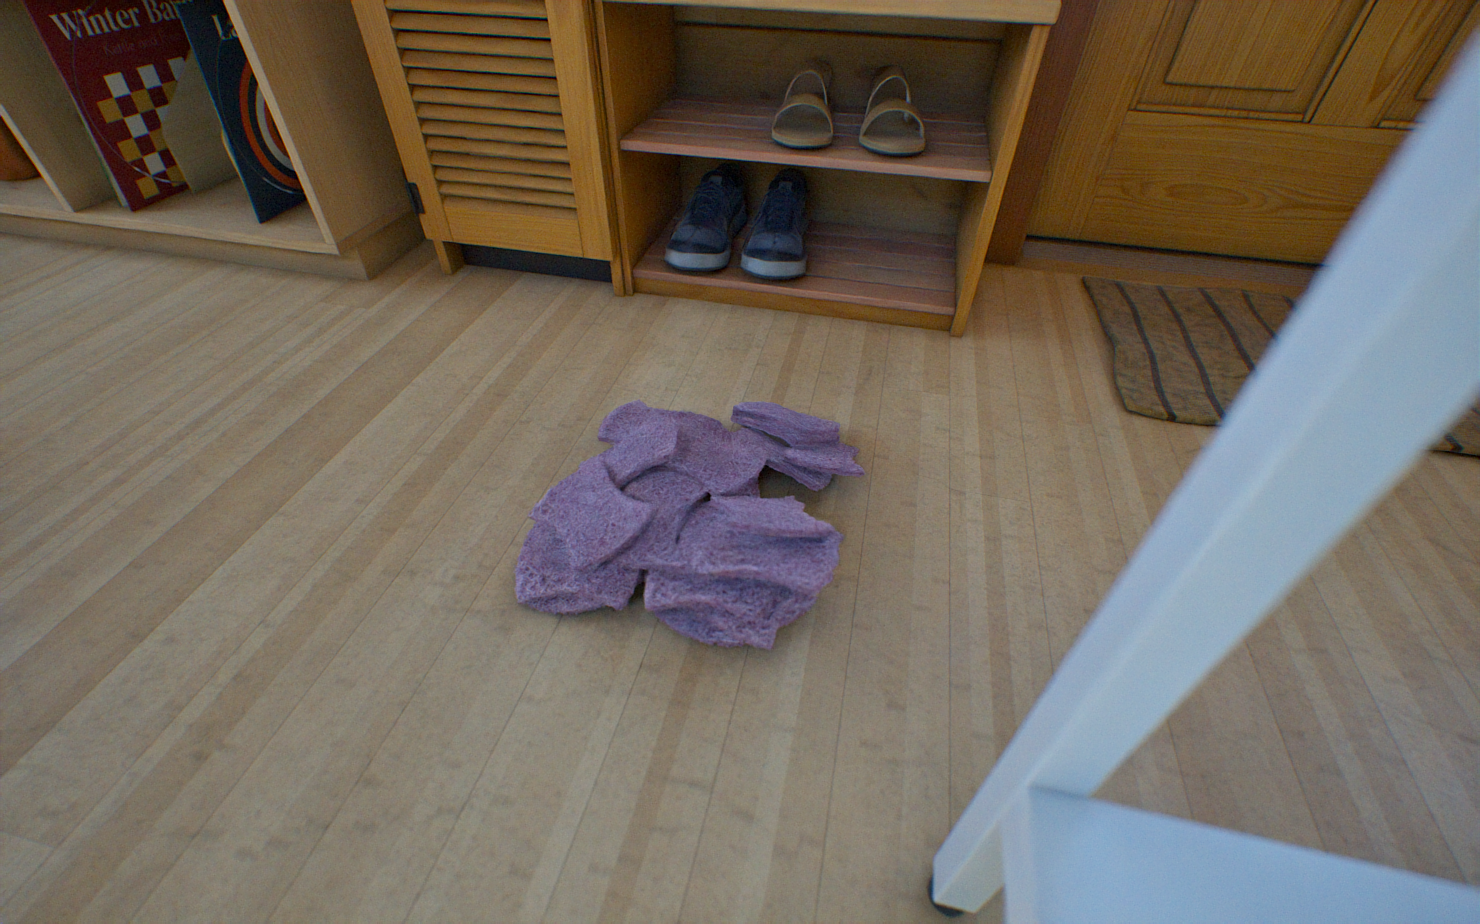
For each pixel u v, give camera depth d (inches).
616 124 38.33
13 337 40.78
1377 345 6.04
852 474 29.51
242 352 39.86
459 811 20.87
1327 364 6.48
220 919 18.68
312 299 44.70
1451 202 5.37
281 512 30.23
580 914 18.87
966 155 37.68
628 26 37.69
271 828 20.44
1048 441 34.61
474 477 32.09
